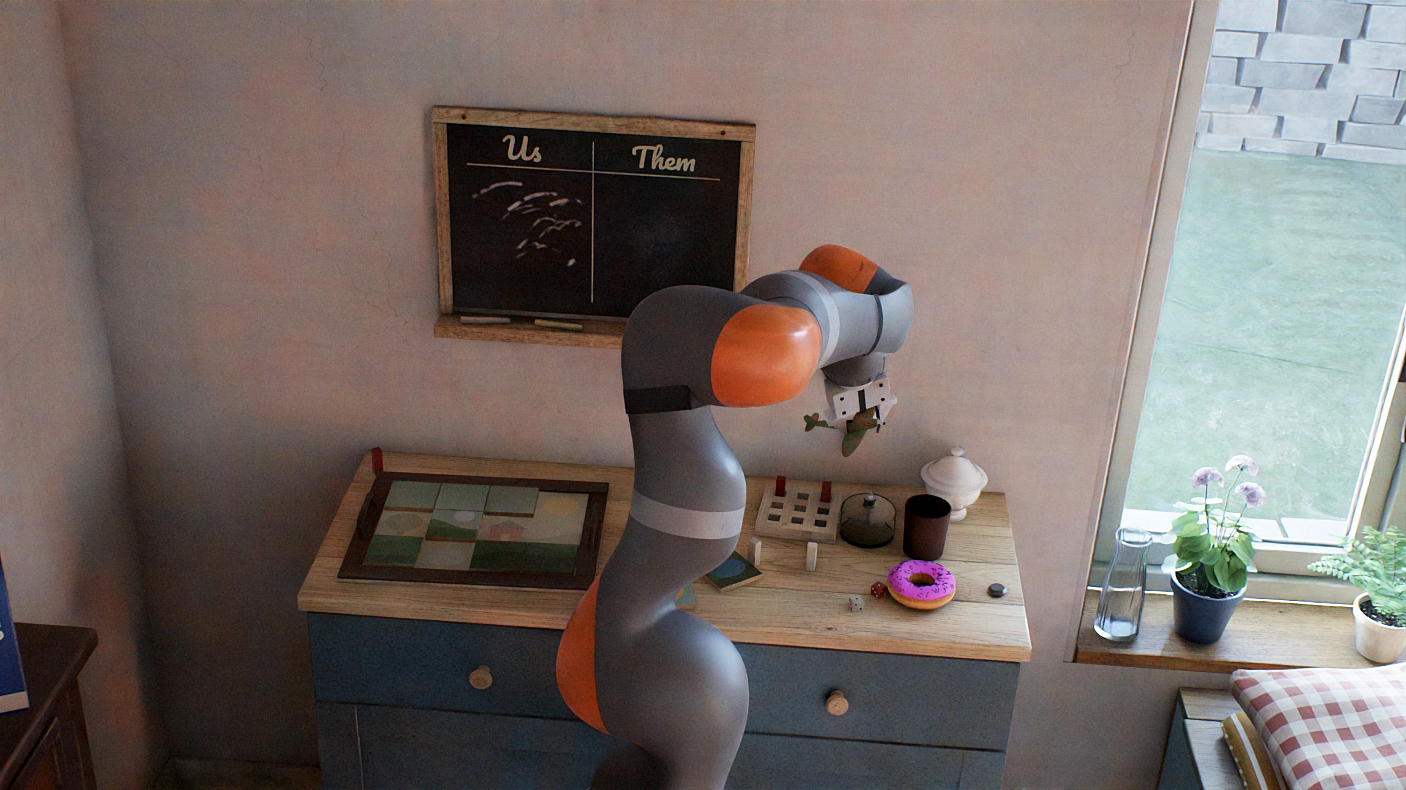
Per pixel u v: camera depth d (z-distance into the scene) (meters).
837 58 2.519
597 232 2.664
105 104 2.626
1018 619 2.541
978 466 2.843
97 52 2.585
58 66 2.569
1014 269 2.665
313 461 2.924
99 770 2.919
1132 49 2.484
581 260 2.689
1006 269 2.666
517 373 2.812
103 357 2.820
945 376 2.765
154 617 3.110
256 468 2.939
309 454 2.917
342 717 2.626
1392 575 3.008
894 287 2.259
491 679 2.539
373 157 2.641
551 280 2.710
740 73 2.539
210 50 2.573
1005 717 2.546
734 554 2.647
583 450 2.877
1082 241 2.636
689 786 2.041
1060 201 2.605
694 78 2.547
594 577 2.572
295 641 3.117
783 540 2.704
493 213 2.659
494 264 2.702
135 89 2.611
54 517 2.668
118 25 2.562
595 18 2.511
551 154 2.605
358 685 2.593
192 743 3.252
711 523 1.959
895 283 2.269
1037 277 2.670
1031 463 2.834
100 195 2.703
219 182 2.679
